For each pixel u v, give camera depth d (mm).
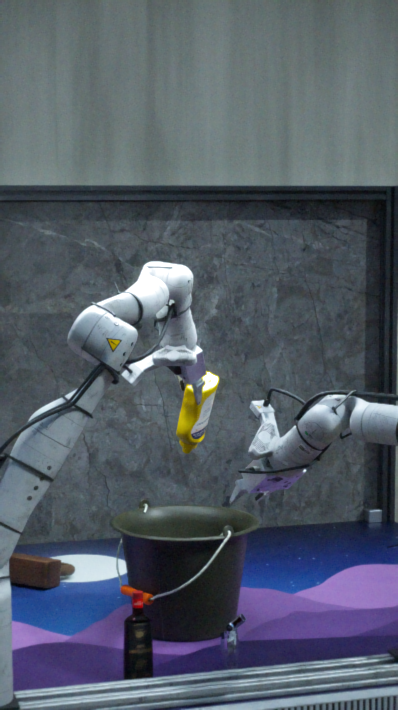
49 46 3720
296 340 3931
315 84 3939
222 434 3899
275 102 3912
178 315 2758
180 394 3852
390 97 4006
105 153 3793
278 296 3902
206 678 2637
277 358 3920
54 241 3708
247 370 3899
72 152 3767
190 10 3816
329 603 3221
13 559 3365
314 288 3929
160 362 2820
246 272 3868
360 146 3997
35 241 3694
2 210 3661
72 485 3793
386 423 2418
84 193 3686
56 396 3754
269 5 3877
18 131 3721
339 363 3975
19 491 2425
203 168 3874
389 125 4015
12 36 3690
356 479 4028
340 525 3985
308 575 3459
